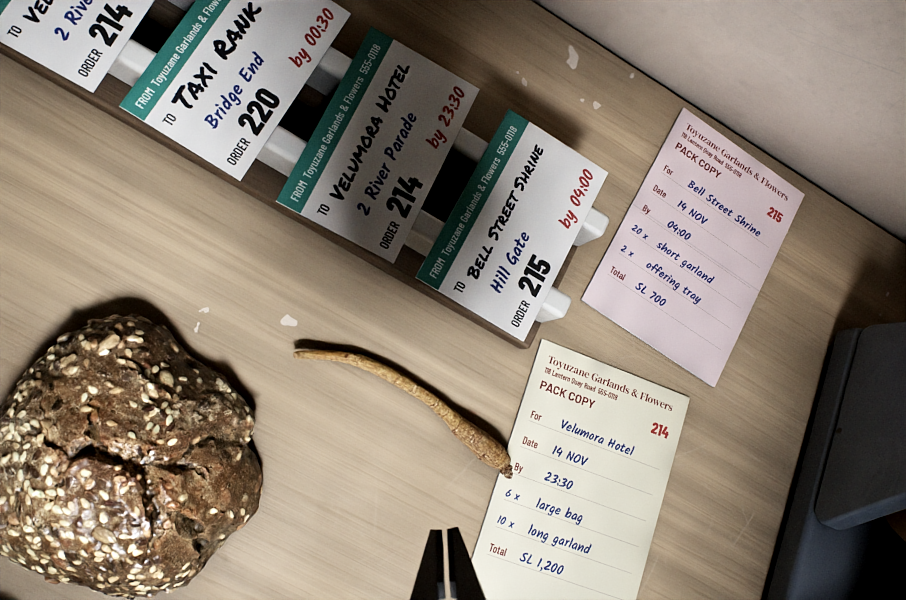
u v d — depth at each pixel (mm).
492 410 379
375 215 333
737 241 423
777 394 419
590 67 418
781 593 387
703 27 377
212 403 327
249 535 344
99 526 294
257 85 329
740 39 372
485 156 350
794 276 432
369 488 359
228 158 321
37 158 344
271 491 349
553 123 408
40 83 348
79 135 349
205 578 337
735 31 369
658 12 382
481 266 342
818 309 433
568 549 377
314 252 368
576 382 389
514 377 384
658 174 417
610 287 401
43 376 310
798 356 425
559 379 387
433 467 368
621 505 386
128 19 319
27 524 290
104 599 326
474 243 343
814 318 431
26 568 308
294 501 350
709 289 415
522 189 352
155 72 319
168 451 307
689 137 425
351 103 338
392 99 342
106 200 348
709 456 404
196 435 316
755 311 423
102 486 292
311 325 363
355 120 337
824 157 423
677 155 422
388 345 371
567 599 373
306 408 357
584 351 395
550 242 352
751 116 421
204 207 358
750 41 370
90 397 306
